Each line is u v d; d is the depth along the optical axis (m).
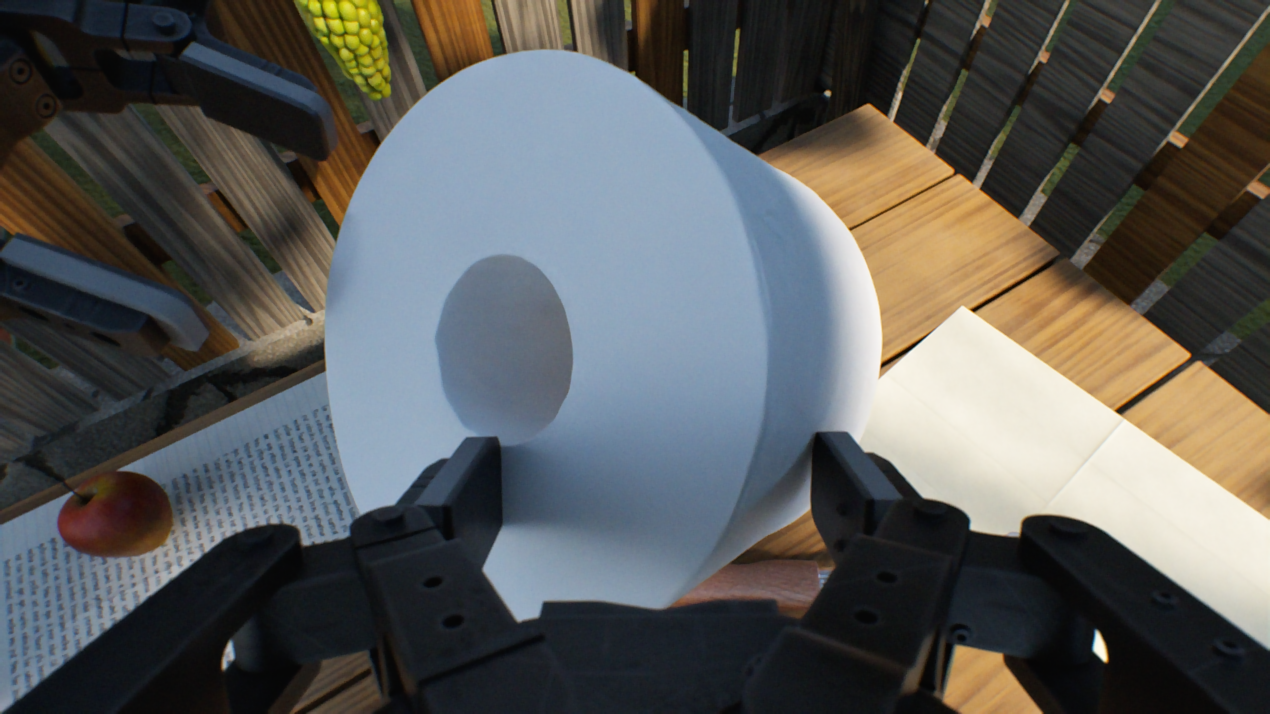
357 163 1.000
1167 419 0.506
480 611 0.074
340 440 0.183
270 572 0.093
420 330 0.164
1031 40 0.992
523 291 0.178
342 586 0.100
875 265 0.598
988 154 1.167
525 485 0.147
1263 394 0.939
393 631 0.071
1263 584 0.440
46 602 0.467
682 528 0.126
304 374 0.561
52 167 0.794
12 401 0.987
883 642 0.067
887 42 1.231
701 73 1.235
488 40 0.967
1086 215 1.046
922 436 0.507
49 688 0.070
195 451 0.526
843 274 0.167
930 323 0.562
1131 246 1.006
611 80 0.130
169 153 0.857
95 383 1.039
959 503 0.478
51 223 0.838
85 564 0.481
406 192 0.164
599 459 0.136
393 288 0.168
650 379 0.128
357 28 0.608
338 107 0.923
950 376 0.534
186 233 0.940
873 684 0.058
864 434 0.510
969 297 0.575
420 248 0.162
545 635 0.079
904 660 0.065
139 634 0.079
